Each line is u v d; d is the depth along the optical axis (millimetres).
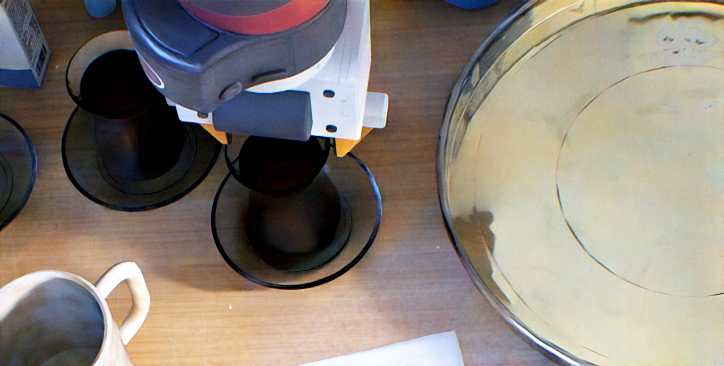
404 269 1137
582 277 1112
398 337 1119
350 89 916
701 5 1178
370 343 1120
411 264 1138
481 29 1201
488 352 1104
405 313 1125
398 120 1183
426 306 1124
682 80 1157
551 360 1091
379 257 1144
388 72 1200
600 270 1111
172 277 1163
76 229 1191
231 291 1152
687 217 1116
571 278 1113
